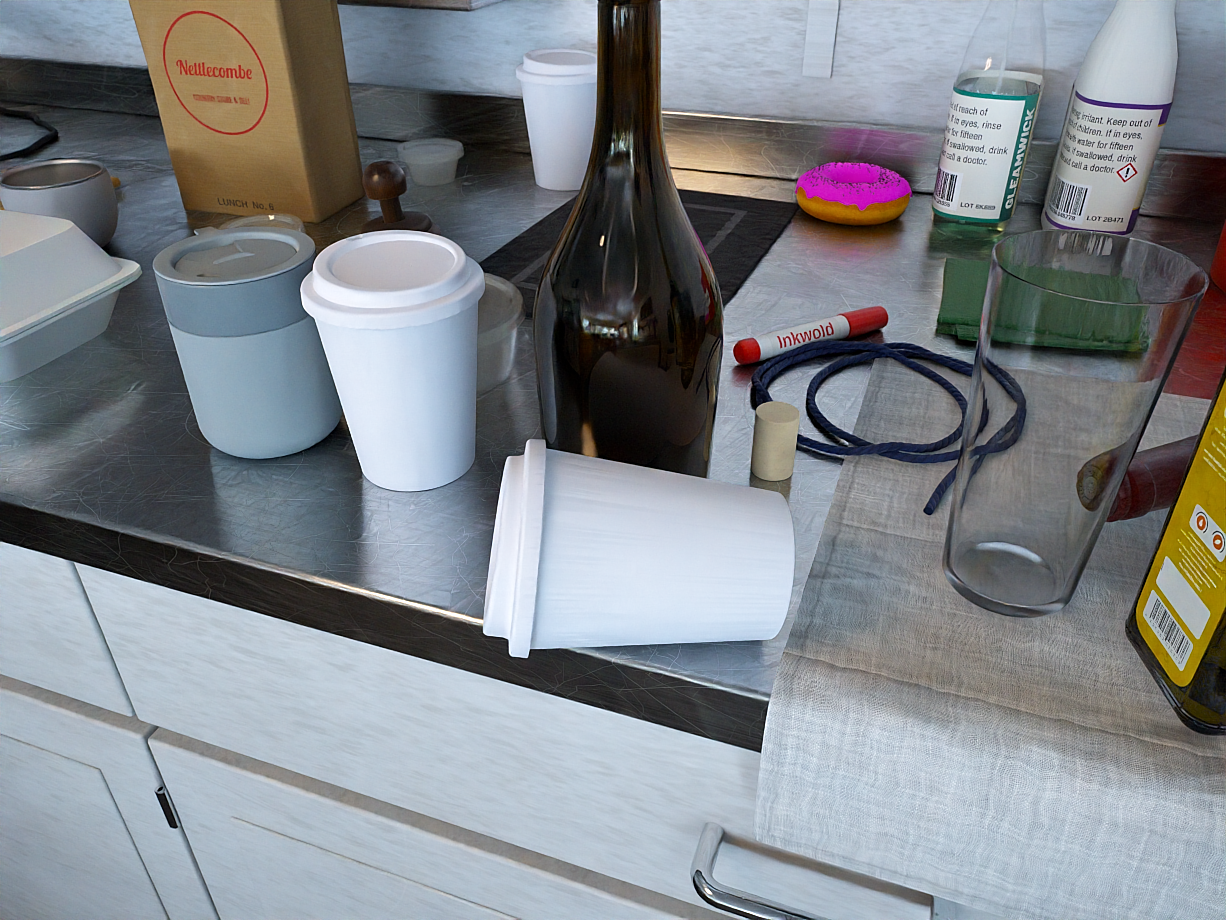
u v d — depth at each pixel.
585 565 0.367
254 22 0.794
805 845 0.415
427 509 0.508
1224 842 0.345
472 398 0.516
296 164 0.857
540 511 0.364
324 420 0.550
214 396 0.518
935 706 0.386
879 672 0.402
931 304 0.726
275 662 0.531
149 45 0.835
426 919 0.624
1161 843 0.352
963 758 0.372
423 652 0.461
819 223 0.879
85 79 1.238
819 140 0.959
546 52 0.944
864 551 0.475
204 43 0.818
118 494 0.521
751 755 0.434
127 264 0.691
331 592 0.461
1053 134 0.901
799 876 0.469
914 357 0.649
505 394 0.612
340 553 0.477
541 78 0.895
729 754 0.439
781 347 0.643
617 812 0.493
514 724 0.484
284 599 0.478
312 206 0.877
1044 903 0.382
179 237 0.857
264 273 0.489
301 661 0.521
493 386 0.621
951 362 0.633
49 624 0.597
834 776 0.391
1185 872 0.353
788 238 0.847
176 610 0.538
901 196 0.862
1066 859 0.368
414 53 1.082
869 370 0.637
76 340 0.668
